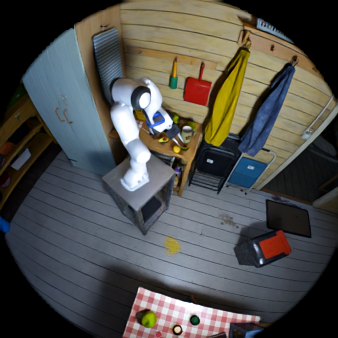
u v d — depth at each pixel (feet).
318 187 7.811
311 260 5.831
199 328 2.759
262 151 5.617
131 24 3.422
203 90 4.231
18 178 6.103
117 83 2.170
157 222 6.311
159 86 4.702
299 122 4.258
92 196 6.649
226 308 4.859
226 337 2.489
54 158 7.507
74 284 4.840
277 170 6.058
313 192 7.764
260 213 6.887
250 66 3.546
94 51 3.037
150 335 2.626
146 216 5.580
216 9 2.737
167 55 3.841
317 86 3.274
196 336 2.666
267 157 5.745
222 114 4.151
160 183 3.970
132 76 4.643
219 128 4.447
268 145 5.299
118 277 5.144
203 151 5.809
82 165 6.779
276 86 3.451
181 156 4.586
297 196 7.538
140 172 3.642
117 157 5.842
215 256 5.794
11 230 5.418
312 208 7.225
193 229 6.284
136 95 2.060
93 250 5.526
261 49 3.108
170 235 6.084
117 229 6.024
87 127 4.493
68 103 3.869
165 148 4.639
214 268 5.563
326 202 6.712
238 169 6.379
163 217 6.441
